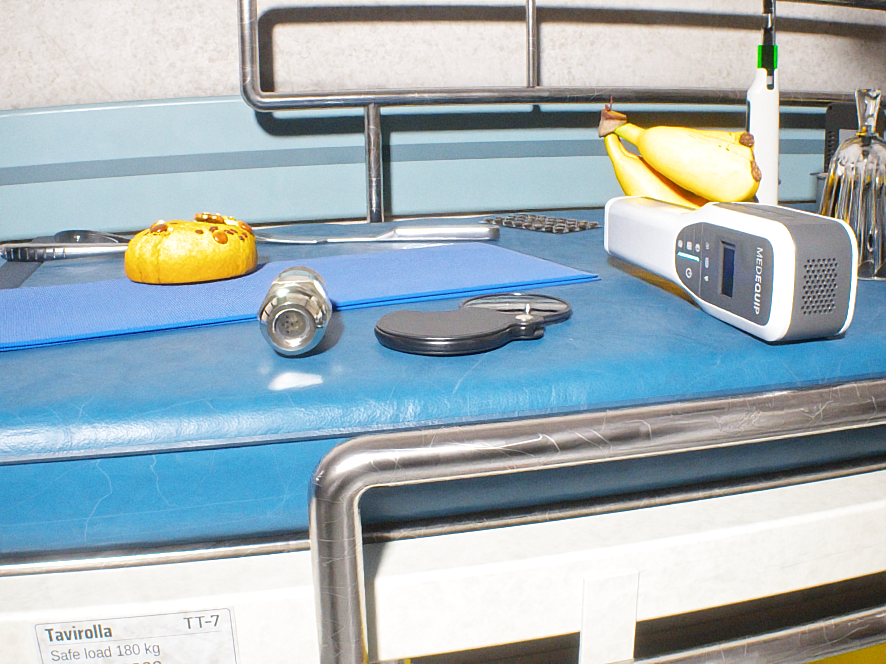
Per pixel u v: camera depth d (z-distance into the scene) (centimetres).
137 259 64.6
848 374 49.0
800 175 123.8
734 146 70.2
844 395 42.0
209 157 105.8
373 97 99.6
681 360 47.5
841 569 47.7
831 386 42.6
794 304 47.0
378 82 110.4
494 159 113.7
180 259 63.3
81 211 104.0
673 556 44.7
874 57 124.7
